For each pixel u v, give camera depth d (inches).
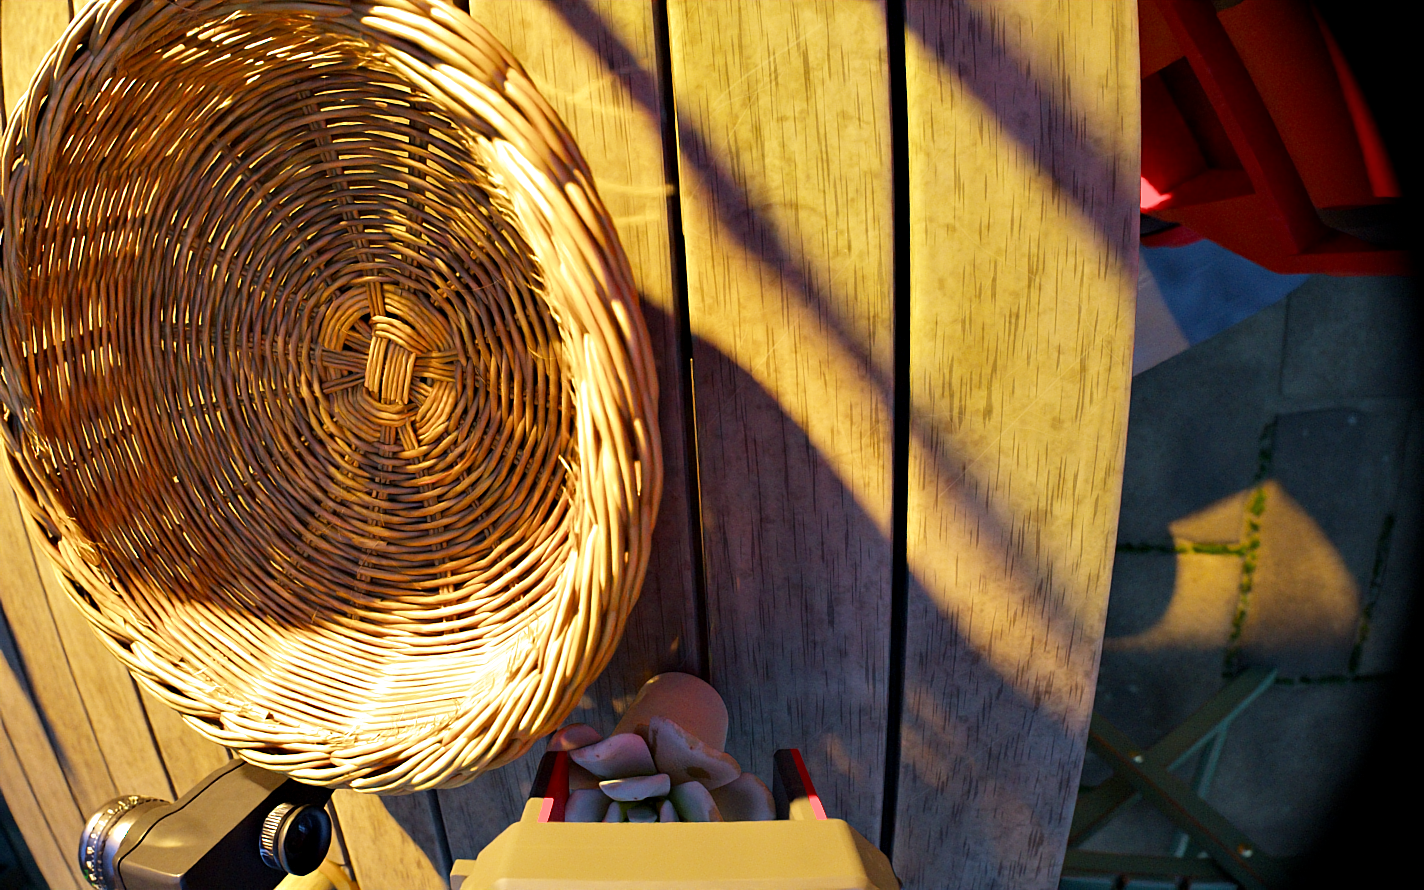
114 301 11.16
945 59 8.32
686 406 10.90
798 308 9.65
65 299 10.40
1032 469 9.27
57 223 9.78
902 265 10.10
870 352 9.51
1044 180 8.33
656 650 11.85
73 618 17.23
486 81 6.29
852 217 9.14
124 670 17.03
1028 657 9.92
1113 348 8.57
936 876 11.33
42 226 9.26
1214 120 15.73
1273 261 13.55
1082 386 8.81
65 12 12.34
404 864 15.43
